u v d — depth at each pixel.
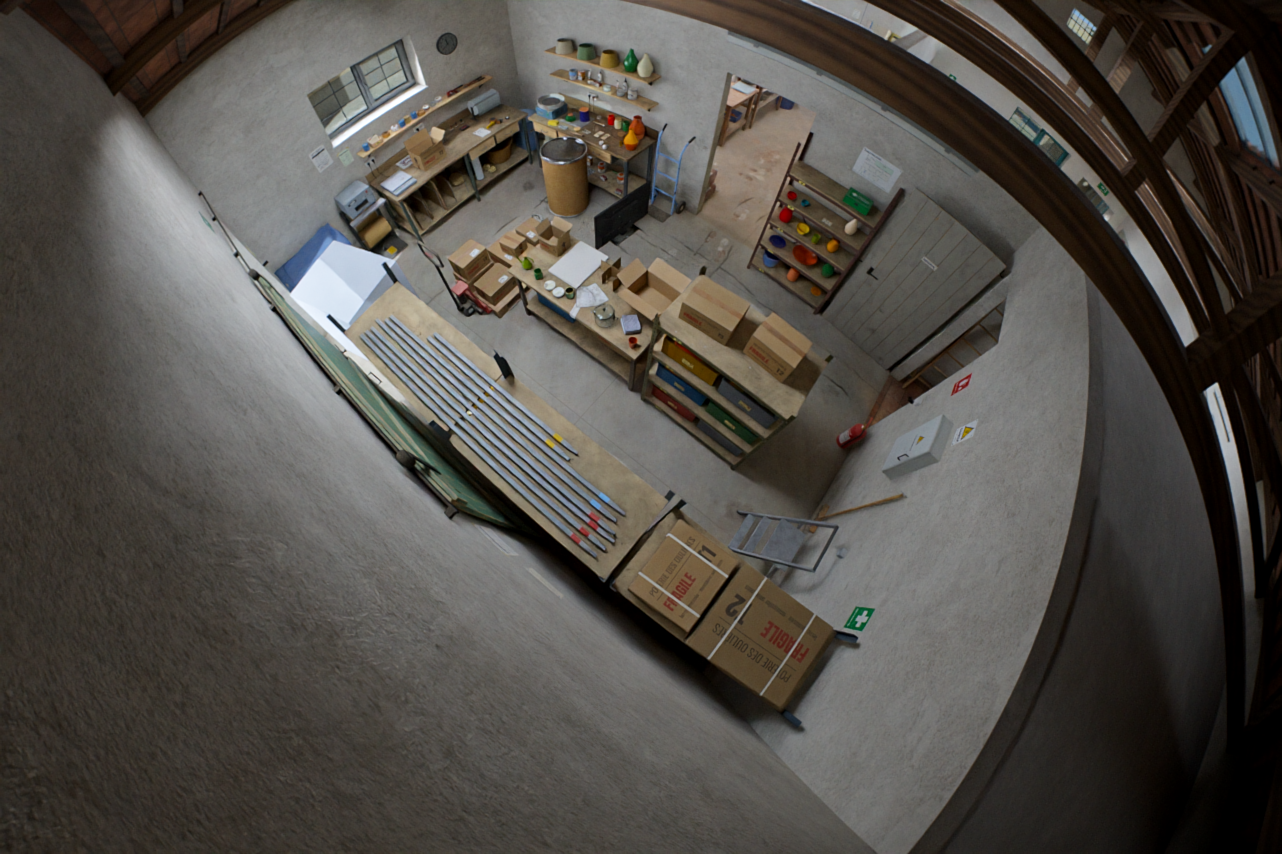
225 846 0.080
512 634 0.856
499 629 0.821
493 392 2.384
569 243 3.902
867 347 4.475
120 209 0.463
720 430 3.622
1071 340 1.392
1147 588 0.865
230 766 0.136
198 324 0.660
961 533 1.633
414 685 0.406
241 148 2.615
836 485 3.875
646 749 0.736
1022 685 0.812
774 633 1.931
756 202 5.301
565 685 0.793
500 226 5.083
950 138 1.023
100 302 0.287
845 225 3.598
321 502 0.629
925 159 2.605
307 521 0.528
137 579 0.173
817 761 1.412
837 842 0.738
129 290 0.398
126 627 0.135
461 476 2.748
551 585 1.932
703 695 2.090
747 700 2.405
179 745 0.112
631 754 0.662
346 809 0.184
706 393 3.255
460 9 3.297
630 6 3.024
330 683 0.297
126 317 0.356
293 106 2.778
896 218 3.044
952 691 1.064
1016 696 0.803
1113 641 0.821
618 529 2.179
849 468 3.836
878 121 2.643
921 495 2.233
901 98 1.041
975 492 1.707
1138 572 0.900
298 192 3.565
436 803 0.257
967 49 1.541
